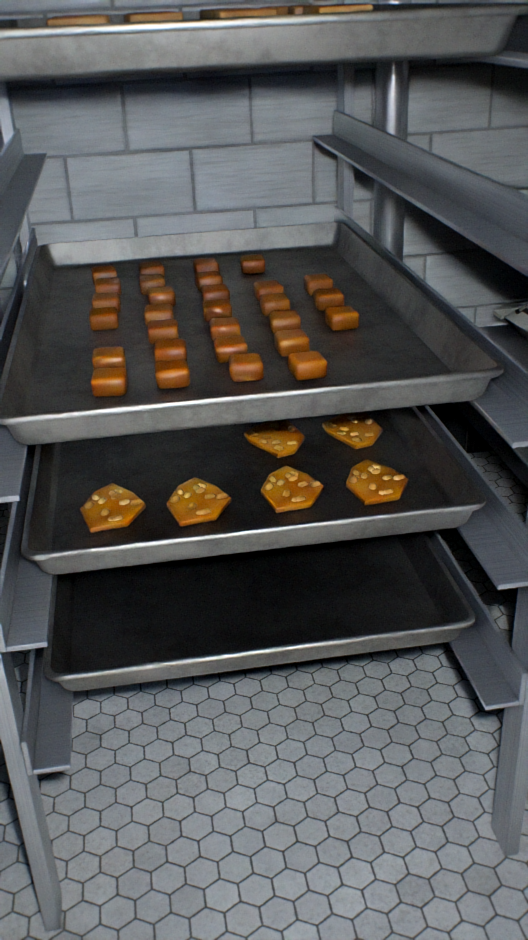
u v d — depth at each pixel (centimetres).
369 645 69.3
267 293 80.3
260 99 108.3
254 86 107.6
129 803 78.9
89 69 48.3
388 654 95.2
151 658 70.4
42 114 105.4
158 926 68.3
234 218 114.4
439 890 70.0
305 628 73.0
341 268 90.3
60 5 100.6
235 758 83.1
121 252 95.3
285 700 89.6
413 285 75.7
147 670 66.1
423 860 72.5
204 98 107.3
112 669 65.7
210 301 77.1
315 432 81.2
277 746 84.2
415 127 112.6
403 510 63.6
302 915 68.6
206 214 113.7
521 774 68.4
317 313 77.9
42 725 64.6
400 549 82.8
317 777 80.7
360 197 115.6
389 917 68.2
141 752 84.2
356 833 75.1
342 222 102.2
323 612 74.8
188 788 80.1
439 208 65.1
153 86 105.9
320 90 108.9
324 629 72.8
